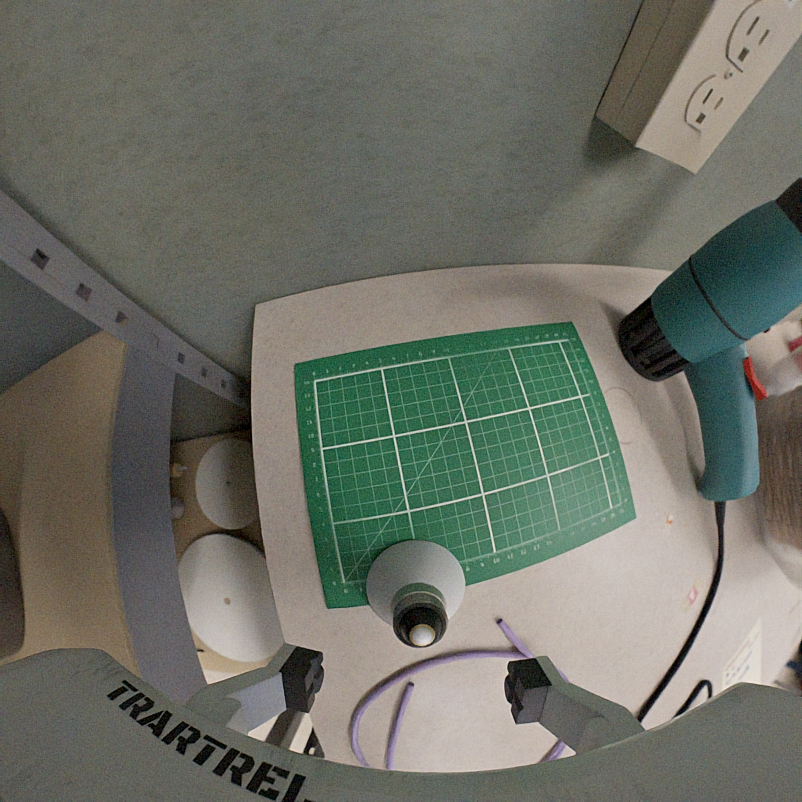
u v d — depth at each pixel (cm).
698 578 13.0
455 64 6.9
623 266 23.6
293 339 19.7
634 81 5.3
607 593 13.6
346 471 16.4
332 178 12.5
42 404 12.9
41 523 9.7
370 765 9.5
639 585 13.6
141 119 5.3
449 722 11.0
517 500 15.8
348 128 9.7
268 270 18.1
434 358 18.8
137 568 11.4
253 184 11.3
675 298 12.7
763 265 6.1
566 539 14.9
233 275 17.4
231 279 17.7
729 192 10.9
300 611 13.8
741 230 6.8
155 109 5.3
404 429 17.3
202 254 14.6
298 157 10.7
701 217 14.8
